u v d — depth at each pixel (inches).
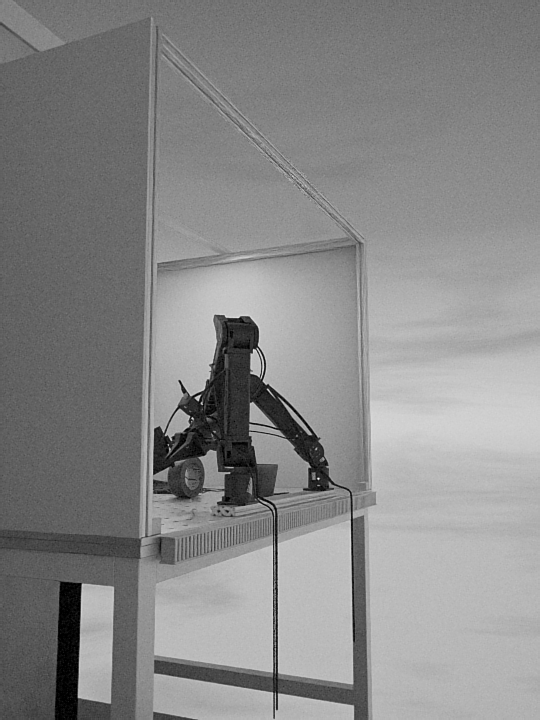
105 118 46.70
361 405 90.76
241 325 59.11
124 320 44.00
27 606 86.11
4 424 47.25
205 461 100.94
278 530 58.20
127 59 46.51
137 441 42.47
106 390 43.94
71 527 43.81
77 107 47.91
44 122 49.07
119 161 45.74
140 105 45.55
